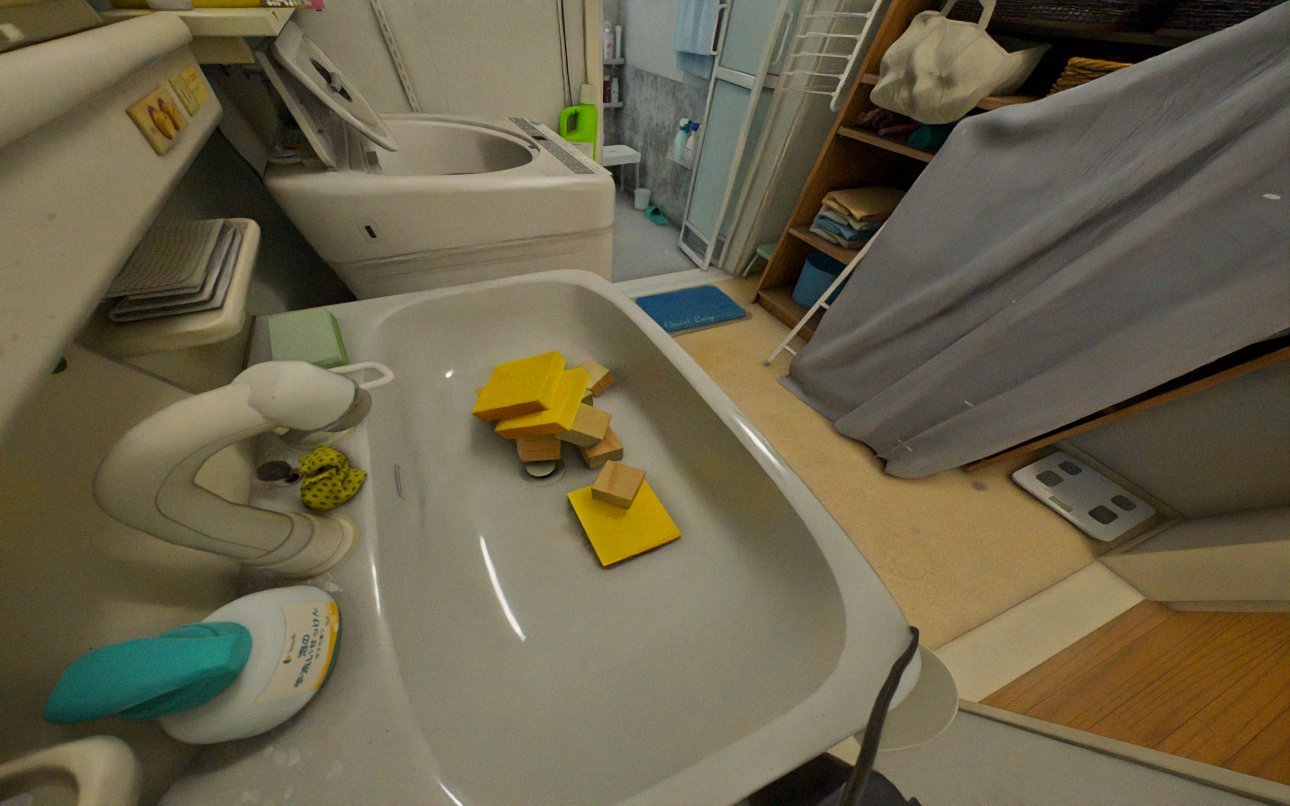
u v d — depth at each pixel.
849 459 1.279
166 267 0.348
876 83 1.047
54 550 0.211
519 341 0.686
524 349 0.688
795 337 1.713
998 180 0.829
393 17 0.857
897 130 1.116
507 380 0.513
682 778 0.243
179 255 0.362
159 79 0.261
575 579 0.443
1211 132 0.578
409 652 0.298
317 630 0.258
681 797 0.236
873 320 1.136
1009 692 0.865
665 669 0.359
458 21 0.897
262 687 0.219
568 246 0.761
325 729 0.253
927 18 0.887
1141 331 0.690
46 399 0.238
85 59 0.185
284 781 0.236
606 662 0.378
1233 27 0.554
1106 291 0.739
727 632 0.384
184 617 0.261
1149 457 1.144
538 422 0.456
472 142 0.891
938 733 0.382
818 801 0.237
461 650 0.350
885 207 1.292
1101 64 0.728
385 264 0.662
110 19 0.305
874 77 1.045
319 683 0.253
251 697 0.215
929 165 0.922
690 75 1.845
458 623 0.372
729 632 0.383
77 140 0.173
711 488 0.492
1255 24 0.538
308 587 0.284
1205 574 0.891
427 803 0.232
